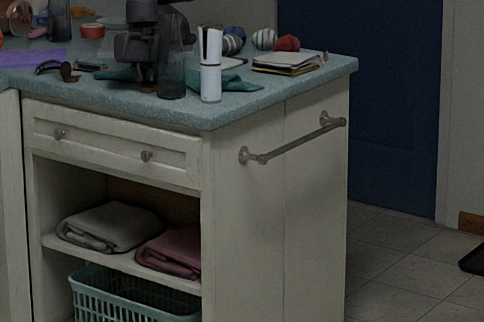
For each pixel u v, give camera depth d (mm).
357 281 4600
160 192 3895
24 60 3766
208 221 3346
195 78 3487
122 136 3436
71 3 4730
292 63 3594
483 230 4991
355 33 5179
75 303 3795
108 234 3688
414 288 4536
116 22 4275
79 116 3519
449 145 5012
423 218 5190
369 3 5107
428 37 4973
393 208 5259
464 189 5016
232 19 5521
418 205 5181
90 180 3969
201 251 3385
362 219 5185
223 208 3380
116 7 4947
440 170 5063
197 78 3487
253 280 3560
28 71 3685
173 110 3302
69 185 3890
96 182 3994
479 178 4963
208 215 3341
